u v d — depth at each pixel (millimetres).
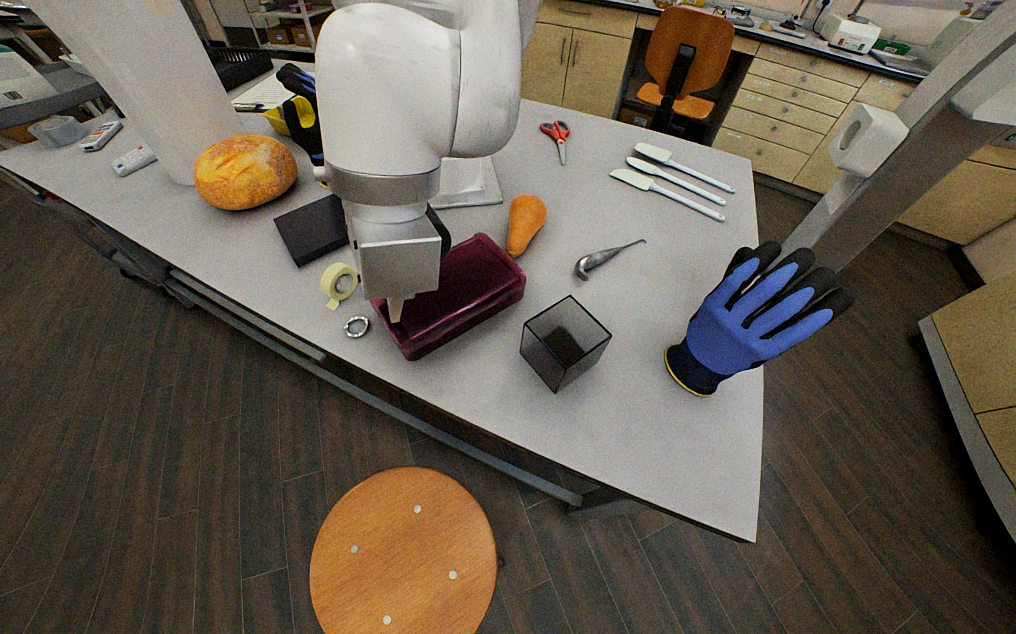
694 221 649
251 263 548
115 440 1059
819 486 1057
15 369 1193
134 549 871
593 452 389
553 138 819
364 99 165
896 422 1192
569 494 871
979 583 877
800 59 1558
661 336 487
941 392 1273
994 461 966
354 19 148
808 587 877
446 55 167
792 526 984
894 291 1638
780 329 290
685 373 427
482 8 178
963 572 891
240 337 1350
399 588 508
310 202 647
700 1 1837
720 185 719
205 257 554
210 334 1351
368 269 209
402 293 234
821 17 1750
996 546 935
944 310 1286
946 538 944
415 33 158
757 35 1560
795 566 913
